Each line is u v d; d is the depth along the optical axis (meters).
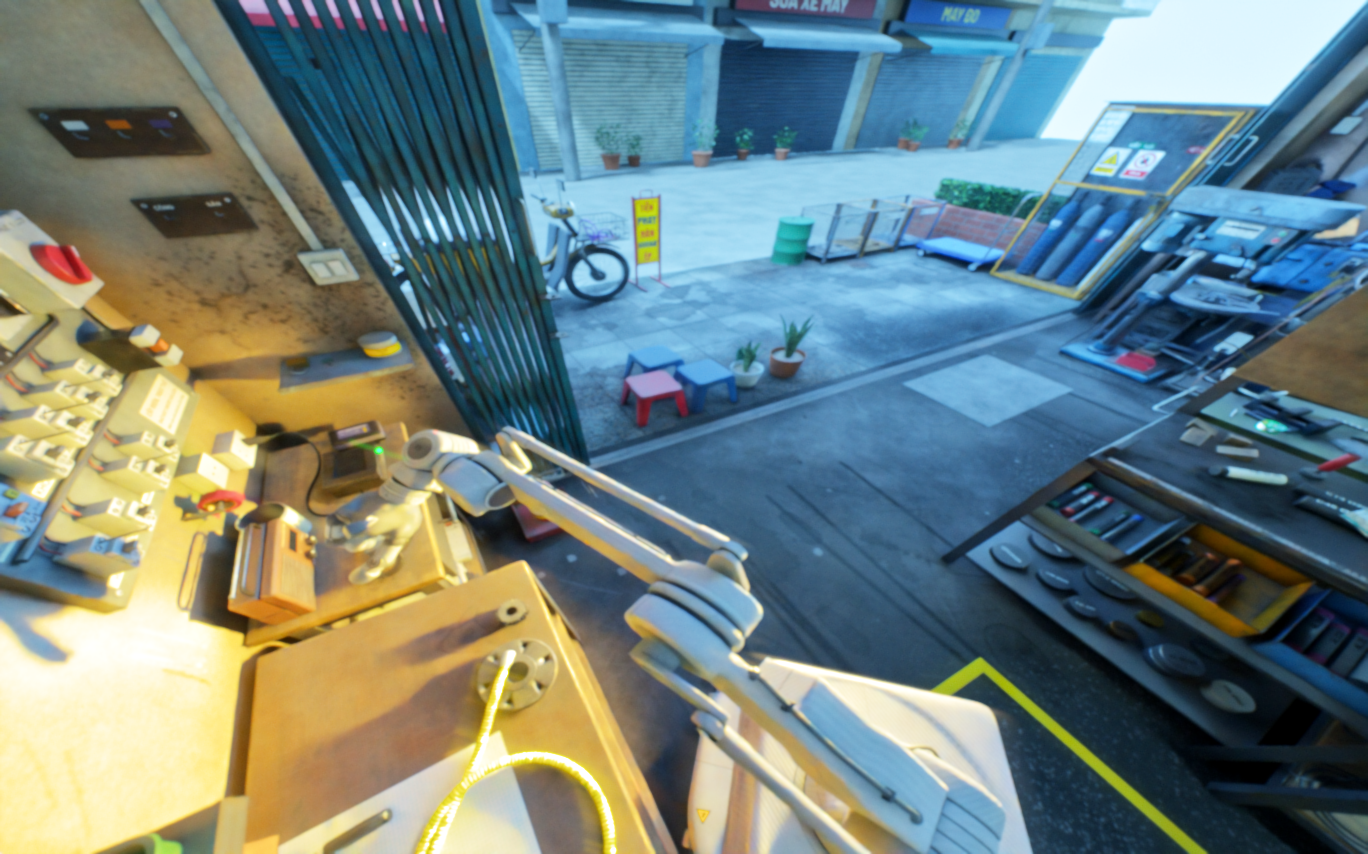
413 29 0.797
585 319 3.445
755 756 0.334
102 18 0.612
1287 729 1.277
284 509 0.910
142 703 0.546
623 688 1.353
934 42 9.959
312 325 1.031
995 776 0.591
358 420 1.280
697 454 2.205
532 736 0.638
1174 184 3.041
